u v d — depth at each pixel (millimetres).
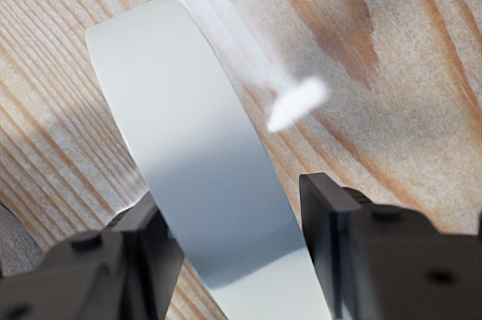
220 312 235
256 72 215
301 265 92
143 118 77
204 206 78
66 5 212
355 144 220
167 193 76
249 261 85
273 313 101
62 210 227
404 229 57
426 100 216
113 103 79
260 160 78
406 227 58
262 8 211
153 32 86
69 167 224
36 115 220
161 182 76
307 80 216
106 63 83
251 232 82
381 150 220
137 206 88
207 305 234
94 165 224
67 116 220
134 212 83
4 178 225
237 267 85
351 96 216
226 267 84
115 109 78
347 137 220
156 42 84
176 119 77
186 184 77
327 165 222
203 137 77
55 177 225
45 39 214
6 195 227
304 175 102
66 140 222
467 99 216
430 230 56
